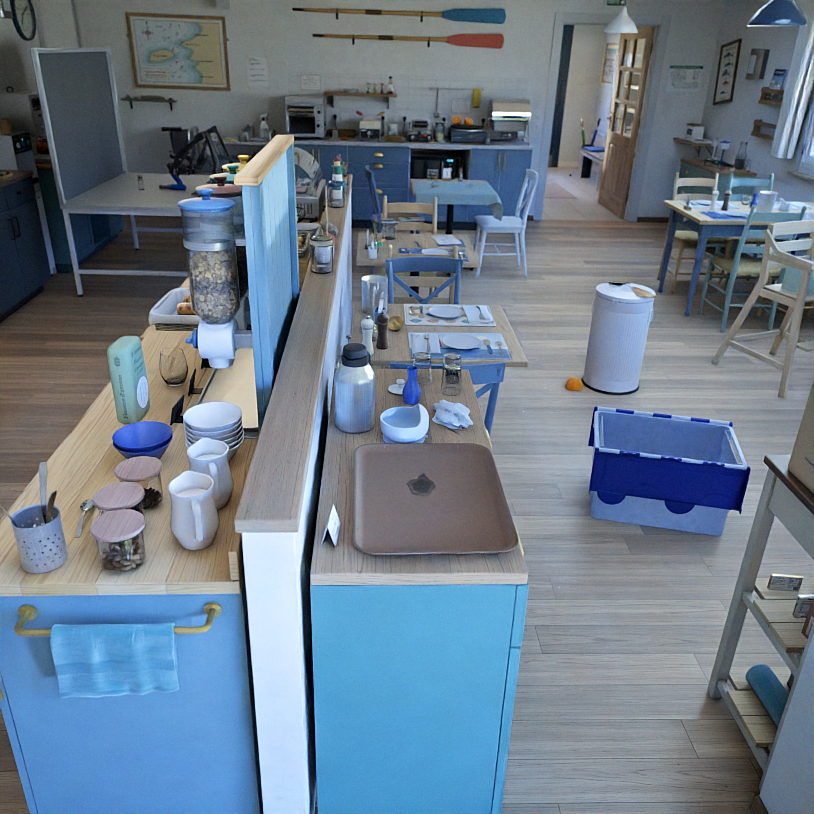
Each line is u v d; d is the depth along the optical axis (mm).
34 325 5170
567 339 5227
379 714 1647
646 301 4182
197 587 1460
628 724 2261
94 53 6073
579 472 3587
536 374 4651
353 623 1530
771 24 4069
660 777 2103
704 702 2347
